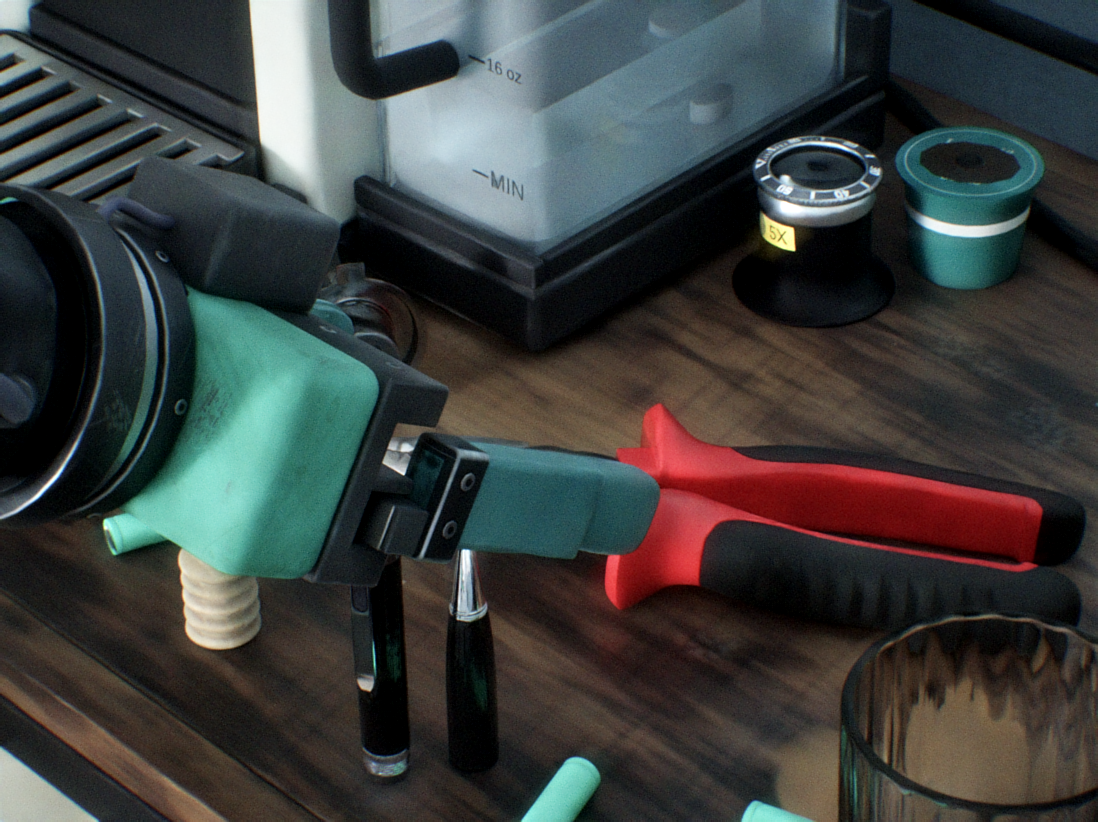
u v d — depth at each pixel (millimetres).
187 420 634
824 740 795
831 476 850
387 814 775
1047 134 1101
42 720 826
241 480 624
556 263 920
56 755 827
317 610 843
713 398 923
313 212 667
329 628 836
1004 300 965
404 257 954
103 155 954
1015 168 960
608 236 934
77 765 820
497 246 922
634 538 719
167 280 634
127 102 976
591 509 697
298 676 820
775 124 979
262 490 623
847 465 851
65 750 822
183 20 958
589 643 829
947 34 1116
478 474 659
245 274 653
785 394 924
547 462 685
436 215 937
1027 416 913
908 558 819
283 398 620
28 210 632
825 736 796
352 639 832
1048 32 1016
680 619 837
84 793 824
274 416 621
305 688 816
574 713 805
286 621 839
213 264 646
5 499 628
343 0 864
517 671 820
